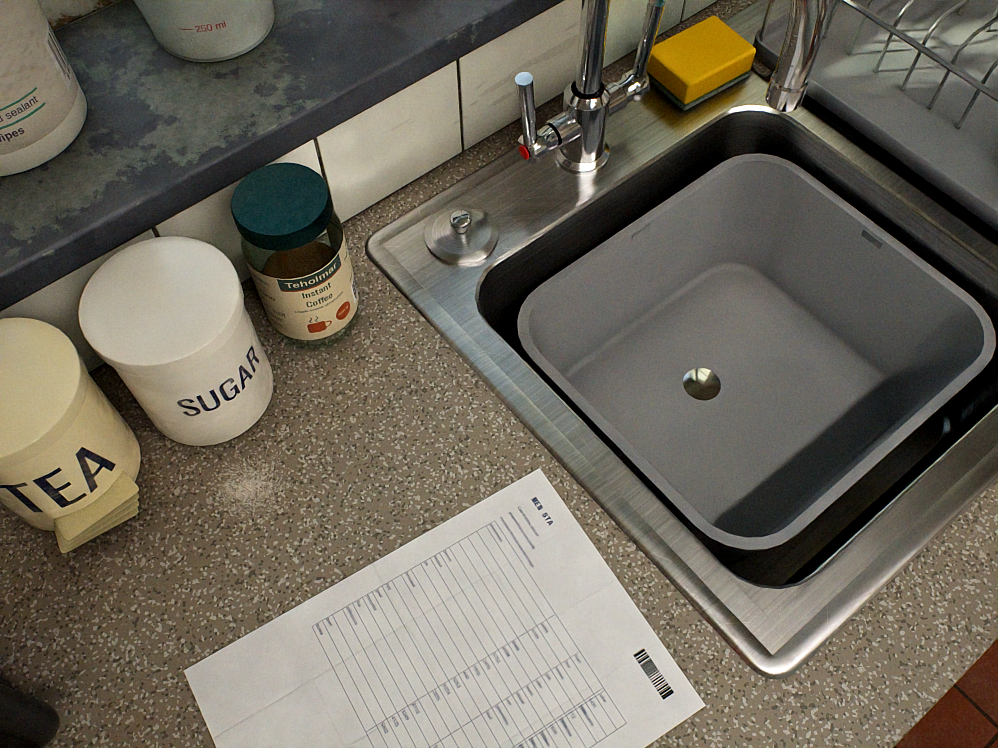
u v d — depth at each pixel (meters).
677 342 0.980
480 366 0.767
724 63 0.903
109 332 0.630
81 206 0.666
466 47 0.782
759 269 1.020
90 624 0.664
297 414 0.750
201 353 0.630
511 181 0.873
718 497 0.889
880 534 0.690
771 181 0.941
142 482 0.720
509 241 0.836
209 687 0.639
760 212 0.972
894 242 0.872
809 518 0.732
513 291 0.876
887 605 0.665
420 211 0.853
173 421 0.698
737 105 0.922
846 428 0.926
